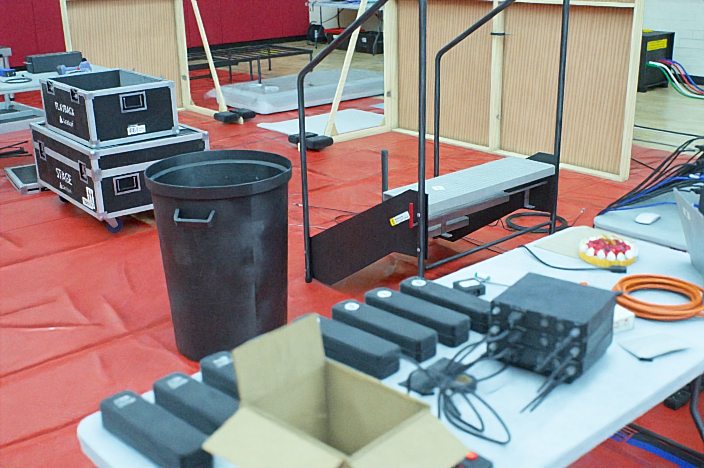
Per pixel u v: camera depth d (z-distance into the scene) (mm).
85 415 3151
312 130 7802
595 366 1911
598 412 1726
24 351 3664
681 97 8937
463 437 1652
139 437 1600
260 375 1444
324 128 7873
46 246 4950
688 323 2109
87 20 8093
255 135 7673
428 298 2174
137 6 8386
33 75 6532
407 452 1312
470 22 6786
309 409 1551
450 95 7144
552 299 1830
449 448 1344
